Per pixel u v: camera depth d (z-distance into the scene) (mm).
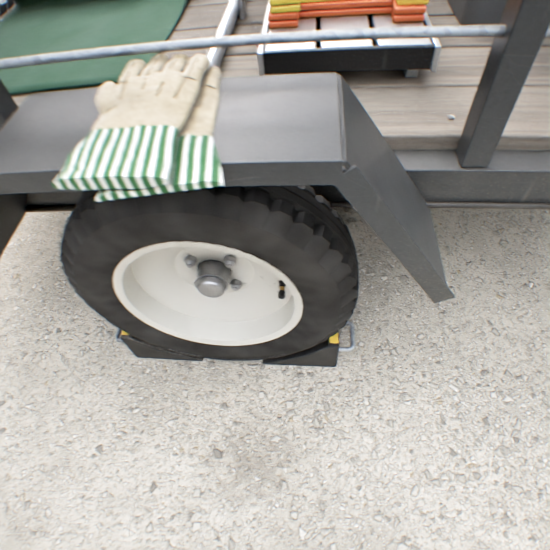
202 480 749
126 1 1015
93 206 510
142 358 914
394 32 423
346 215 1110
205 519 709
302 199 512
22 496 758
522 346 836
